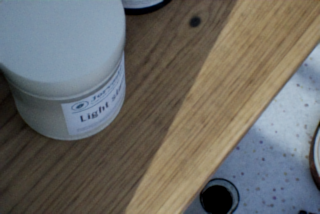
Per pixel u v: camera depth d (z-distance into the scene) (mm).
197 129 472
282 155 1059
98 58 381
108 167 458
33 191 450
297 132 1076
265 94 485
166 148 465
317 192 1035
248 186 1036
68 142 465
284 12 514
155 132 470
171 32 504
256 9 514
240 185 1037
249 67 493
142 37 501
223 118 476
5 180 453
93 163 459
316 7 516
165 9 512
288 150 1063
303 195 1033
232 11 513
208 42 501
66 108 413
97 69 380
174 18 509
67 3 395
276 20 511
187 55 496
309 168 1051
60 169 457
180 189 453
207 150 466
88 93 404
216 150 466
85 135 464
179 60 494
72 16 392
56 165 458
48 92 386
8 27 388
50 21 390
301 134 1075
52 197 449
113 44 385
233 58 496
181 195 452
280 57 497
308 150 1064
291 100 1099
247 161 1053
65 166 458
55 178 454
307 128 1079
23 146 463
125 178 456
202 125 473
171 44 500
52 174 455
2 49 382
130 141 467
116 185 453
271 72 492
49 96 391
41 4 395
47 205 446
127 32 503
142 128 471
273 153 1060
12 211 444
